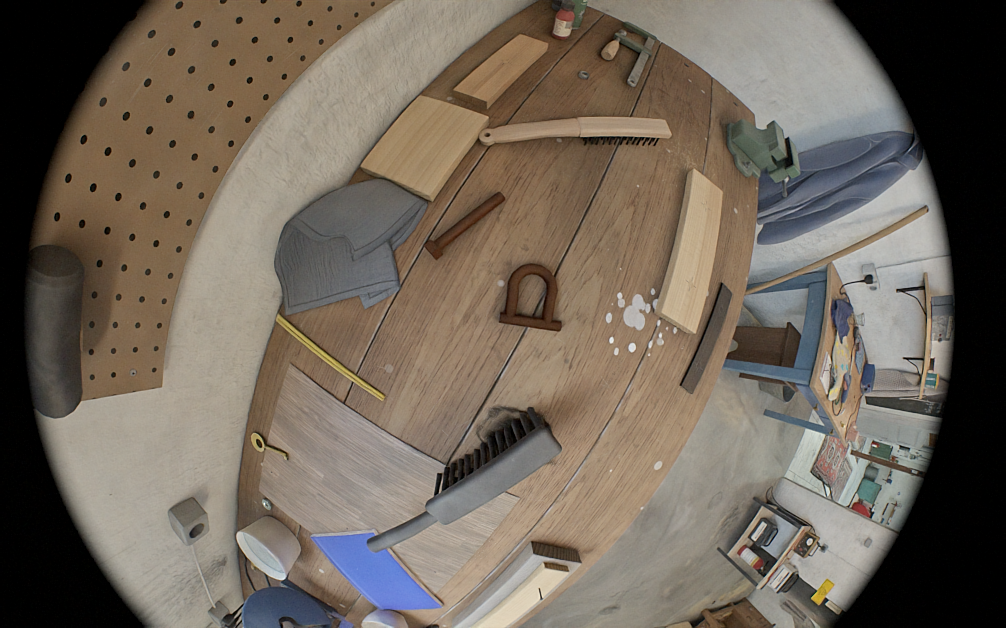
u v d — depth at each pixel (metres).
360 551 0.285
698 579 1.110
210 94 0.075
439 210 0.315
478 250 0.313
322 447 0.301
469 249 0.313
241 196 0.178
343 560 0.284
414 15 0.196
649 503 1.154
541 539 0.299
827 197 0.293
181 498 0.153
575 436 0.305
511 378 0.308
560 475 0.303
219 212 0.161
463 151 0.304
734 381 1.182
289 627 0.151
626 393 0.308
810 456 1.149
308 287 0.308
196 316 0.176
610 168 0.319
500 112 0.321
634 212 0.316
